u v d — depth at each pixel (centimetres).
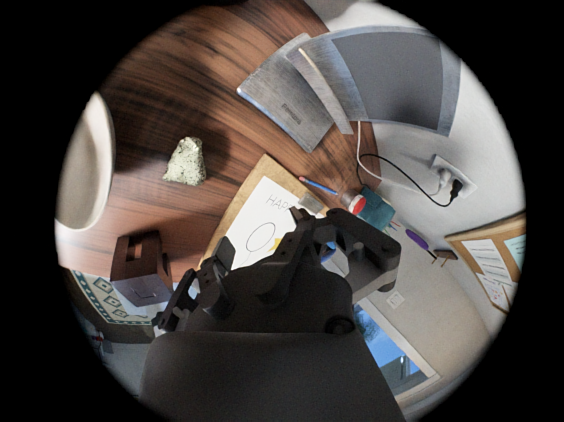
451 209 24.7
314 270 5.6
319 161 25.9
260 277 5.1
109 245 8.7
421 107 7.5
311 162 24.9
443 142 13.3
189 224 17.8
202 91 8.6
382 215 40.5
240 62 8.1
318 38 5.3
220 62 7.0
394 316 80.2
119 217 9.1
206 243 21.9
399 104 9.3
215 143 13.6
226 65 7.6
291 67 10.2
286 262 5.7
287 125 15.9
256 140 16.5
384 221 40.0
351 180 38.2
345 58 6.9
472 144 6.9
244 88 10.0
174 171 11.3
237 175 18.2
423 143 18.7
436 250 58.5
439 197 27.4
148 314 29.3
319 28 6.4
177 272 20.9
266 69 9.3
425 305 66.0
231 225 22.3
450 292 53.9
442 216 32.3
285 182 23.6
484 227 12.0
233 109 12.0
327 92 10.9
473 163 8.9
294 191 26.4
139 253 13.5
